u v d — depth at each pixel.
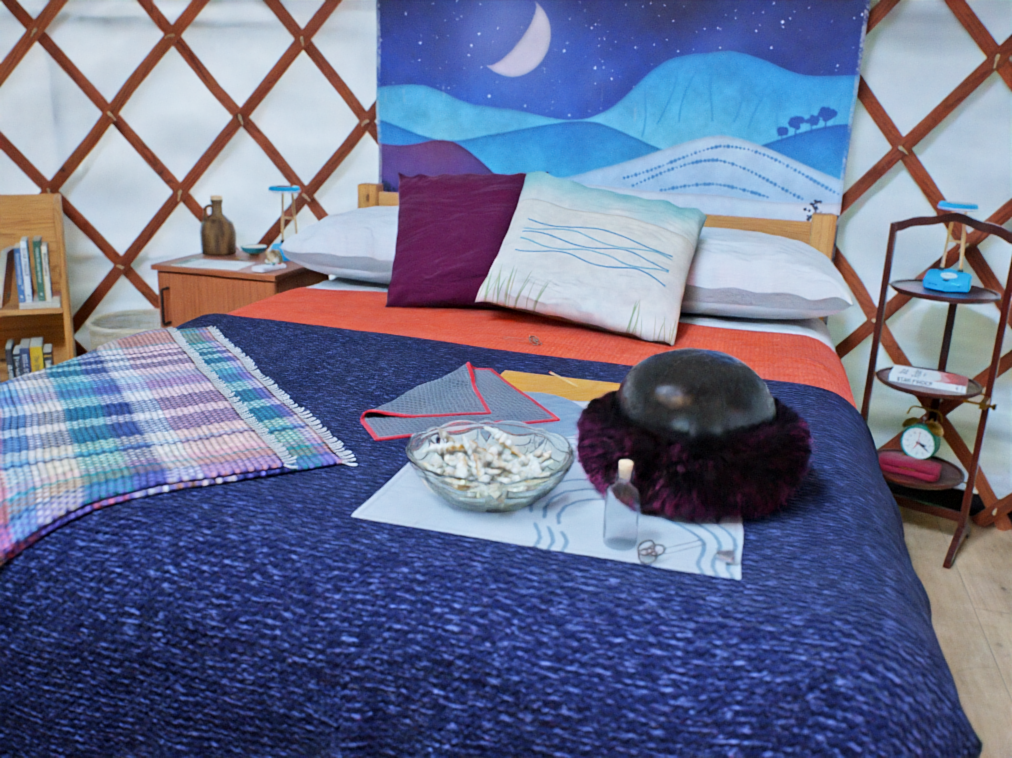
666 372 1.111
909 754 0.825
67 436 1.260
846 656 0.859
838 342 2.745
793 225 2.567
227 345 1.780
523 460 1.160
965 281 2.279
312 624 0.959
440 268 2.200
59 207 2.701
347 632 0.948
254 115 2.968
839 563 1.011
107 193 2.980
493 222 2.222
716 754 0.844
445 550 1.007
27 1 2.760
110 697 1.038
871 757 0.819
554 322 2.136
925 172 2.481
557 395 1.564
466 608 0.939
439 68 2.766
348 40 2.905
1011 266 2.200
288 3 2.868
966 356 2.562
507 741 0.902
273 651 0.963
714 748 0.845
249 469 1.163
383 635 0.940
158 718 1.016
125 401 1.415
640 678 0.875
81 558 1.040
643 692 0.870
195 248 3.072
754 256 2.198
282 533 1.037
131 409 1.380
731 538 1.057
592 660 0.890
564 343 1.947
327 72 2.896
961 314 2.543
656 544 1.005
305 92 2.954
